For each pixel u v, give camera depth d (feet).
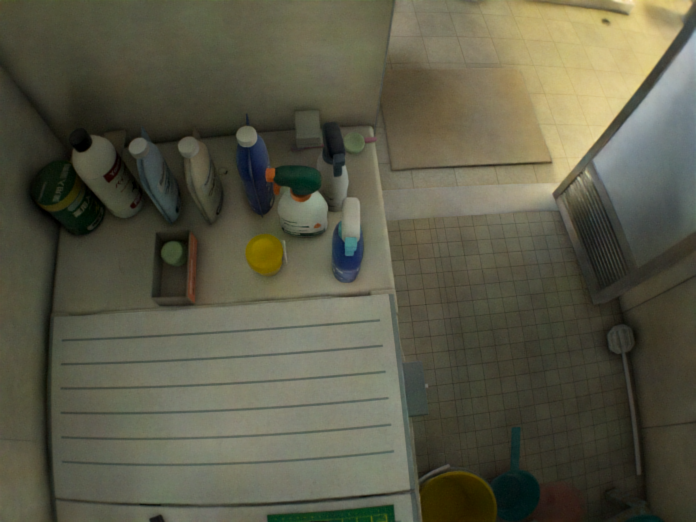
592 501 4.249
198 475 2.646
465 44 6.117
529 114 5.707
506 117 5.677
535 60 6.079
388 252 3.177
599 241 4.997
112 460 2.650
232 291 3.065
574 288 5.007
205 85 2.930
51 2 2.045
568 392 4.635
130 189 3.000
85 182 2.739
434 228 5.203
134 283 3.069
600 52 6.227
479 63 6.008
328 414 2.785
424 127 5.587
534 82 5.940
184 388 2.813
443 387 4.651
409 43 6.085
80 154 2.555
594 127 5.737
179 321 2.947
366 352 2.909
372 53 2.803
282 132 3.463
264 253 2.830
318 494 2.630
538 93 5.878
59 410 2.733
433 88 5.790
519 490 4.297
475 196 5.324
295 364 2.878
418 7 6.339
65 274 3.078
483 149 5.509
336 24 2.552
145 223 3.210
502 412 4.572
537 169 5.486
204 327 2.939
